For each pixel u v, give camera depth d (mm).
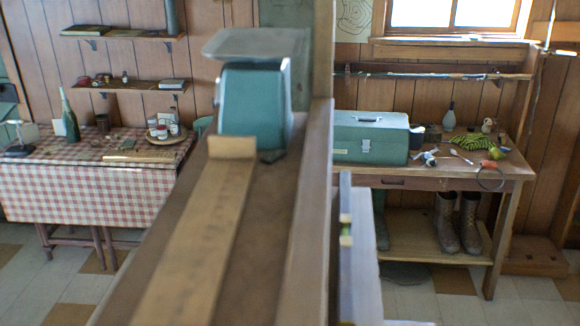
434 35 2444
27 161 2469
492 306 2566
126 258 2902
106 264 2854
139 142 2637
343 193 1030
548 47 2405
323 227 617
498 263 2475
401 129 2168
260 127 897
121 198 2505
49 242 2739
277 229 695
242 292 584
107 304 566
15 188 2527
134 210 2535
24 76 2725
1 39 2614
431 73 2401
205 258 621
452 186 2284
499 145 2437
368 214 1056
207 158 886
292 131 990
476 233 2574
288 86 957
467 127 2581
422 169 2219
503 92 2552
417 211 2895
